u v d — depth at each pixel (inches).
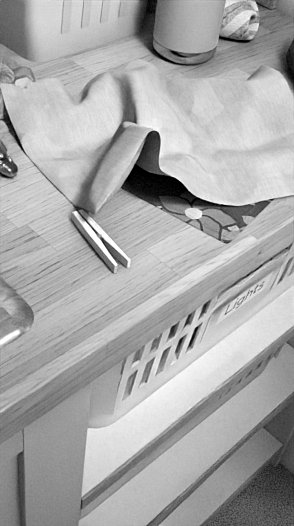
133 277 20.42
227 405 43.25
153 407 30.47
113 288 19.99
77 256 20.86
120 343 19.07
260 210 23.53
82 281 20.07
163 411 30.36
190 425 40.47
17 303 18.92
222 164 24.90
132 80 25.88
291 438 53.48
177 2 29.18
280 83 26.16
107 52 31.51
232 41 33.84
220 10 29.88
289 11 37.20
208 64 31.65
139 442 29.05
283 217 23.42
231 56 32.54
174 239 21.94
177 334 28.04
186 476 39.21
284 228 23.24
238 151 25.27
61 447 22.39
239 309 32.53
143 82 25.93
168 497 38.12
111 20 31.58
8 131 25.68
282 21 36.42
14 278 19.87
